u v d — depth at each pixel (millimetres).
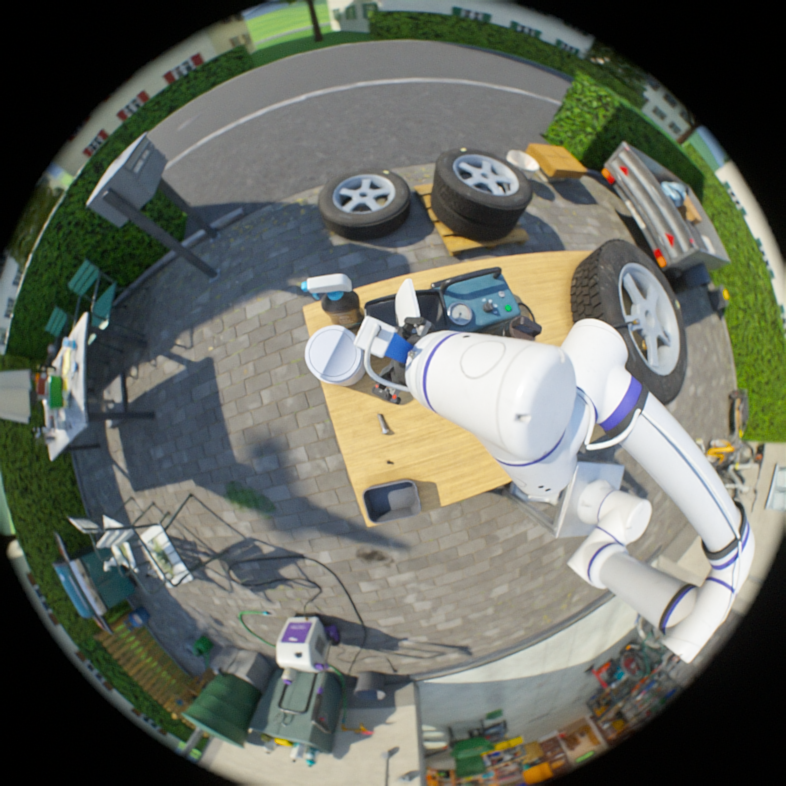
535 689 1345
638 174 820
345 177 1354
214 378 1504
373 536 1460
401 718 925
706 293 1501
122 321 1538
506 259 739
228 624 1429
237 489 1476
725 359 1463
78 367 767
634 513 535
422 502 716
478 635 1420
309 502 1470
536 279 736
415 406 726
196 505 1473
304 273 1521
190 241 1489
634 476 1450
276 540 1462
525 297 734
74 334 778
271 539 1462
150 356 1518
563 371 175
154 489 1480
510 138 1572
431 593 1439
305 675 1306
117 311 1545
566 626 1398
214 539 1463
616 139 876
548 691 1331
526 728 1247
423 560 1451
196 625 1425
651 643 734
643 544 1416
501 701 1347
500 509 1458
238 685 921
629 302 732
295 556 1457
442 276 738
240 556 1458
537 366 162
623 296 733
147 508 1376
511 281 737
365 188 1380
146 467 1486
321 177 1555
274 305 1515
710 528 122
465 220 1280
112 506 1473
